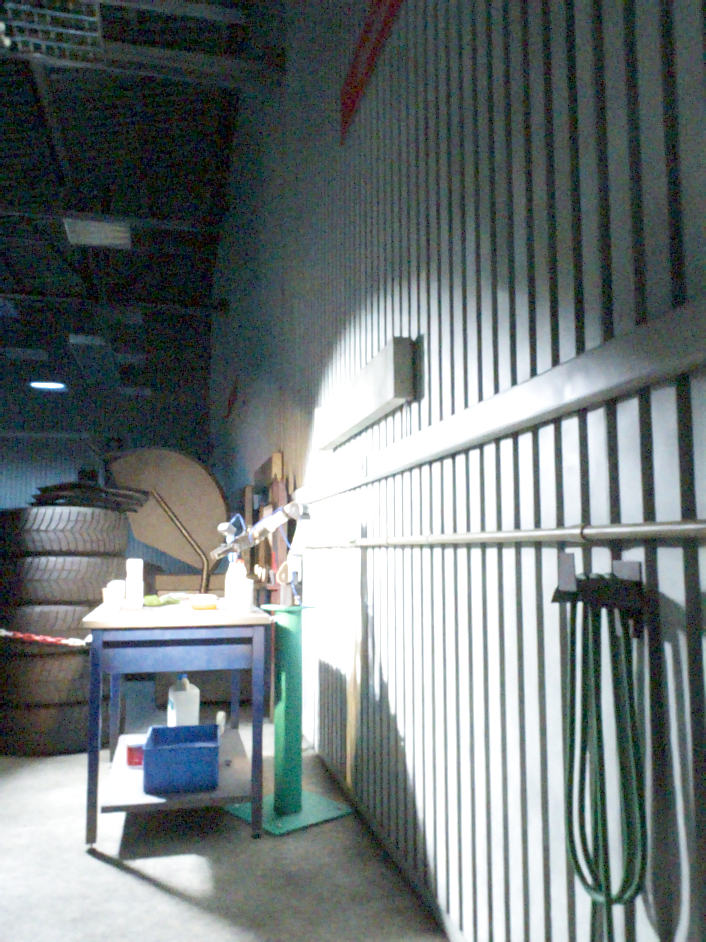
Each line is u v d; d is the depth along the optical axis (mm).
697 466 1151
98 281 10103
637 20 1326
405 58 2706
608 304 1416
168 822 3026
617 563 1348
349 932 2153
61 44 4772
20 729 3972
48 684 3985
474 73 2079
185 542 5089
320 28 4389
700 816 1141
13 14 4558
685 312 1106
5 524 4106
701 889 1132
